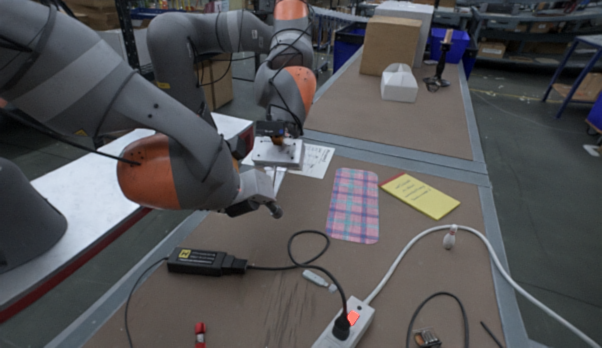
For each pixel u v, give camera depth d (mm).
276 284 708
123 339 591
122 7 2099
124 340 589
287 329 623
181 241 802
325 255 784
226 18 1116
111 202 961
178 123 482
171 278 707
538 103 4513
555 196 2630
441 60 1931
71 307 1614
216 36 1130
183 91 1198
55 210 879
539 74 5815
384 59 2002
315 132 1353
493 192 2634
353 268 756
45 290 752
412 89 1665
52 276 754
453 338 624
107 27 3274
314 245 810
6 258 746
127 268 1822
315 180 1052
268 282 711
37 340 1500
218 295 678
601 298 1851
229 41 1135
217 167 520
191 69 1175
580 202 2580
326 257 779
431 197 992
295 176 1066
